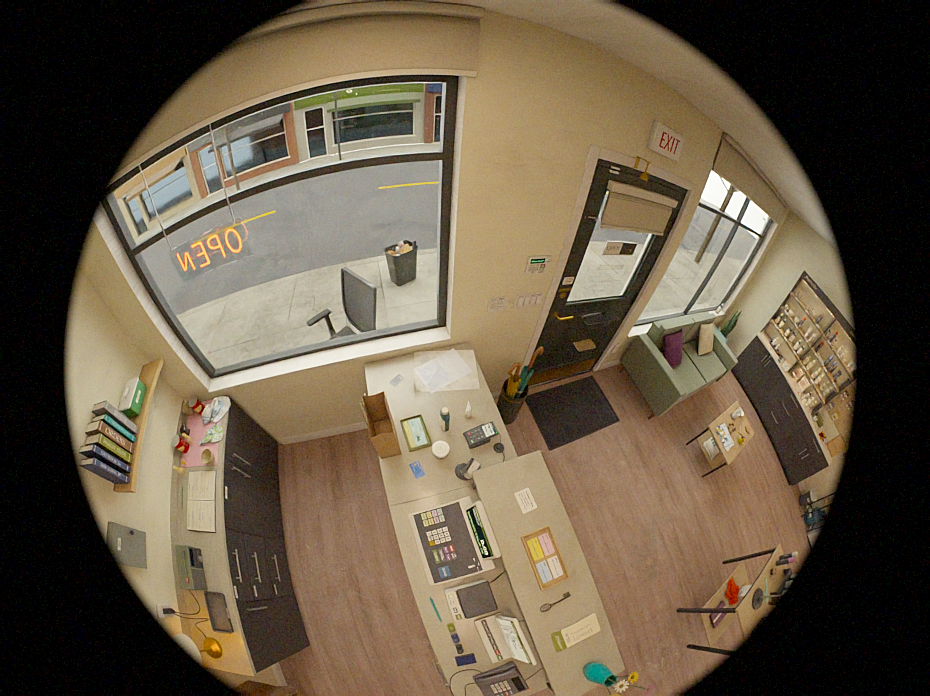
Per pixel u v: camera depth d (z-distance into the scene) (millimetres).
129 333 816
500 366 2286
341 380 1820
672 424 2577
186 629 498
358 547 1789
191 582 649
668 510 1994
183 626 494
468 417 1548
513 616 927
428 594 986
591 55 572
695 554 1665
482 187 1082
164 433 1074
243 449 1536
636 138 947
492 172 1032
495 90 722
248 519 1298
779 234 1860
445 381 1689
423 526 1148
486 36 509
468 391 1658
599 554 1807
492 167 1012
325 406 1993
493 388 2545
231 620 672
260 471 1685
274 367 1576
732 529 1733
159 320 942
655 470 2257
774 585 720
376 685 1050
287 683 869
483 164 992
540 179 1104
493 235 1306
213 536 946
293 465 2123
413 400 1599
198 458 1194
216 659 471
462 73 626
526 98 764
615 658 608
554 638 714
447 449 1372
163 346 1019
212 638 544
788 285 1972
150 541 623
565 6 283
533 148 967
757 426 2542
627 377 2942
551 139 939
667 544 1786
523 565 932
